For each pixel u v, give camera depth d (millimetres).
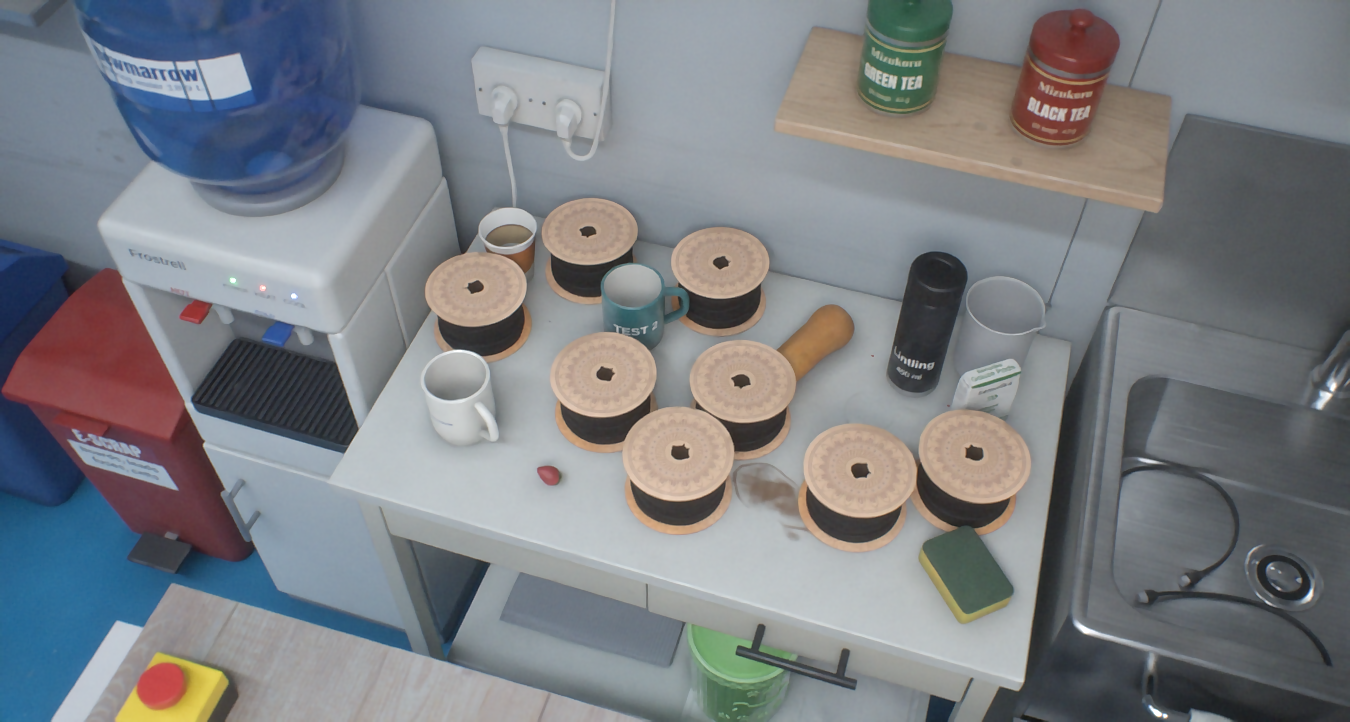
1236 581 1421
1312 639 1375
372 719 1102
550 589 1920
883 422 1475
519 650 1860
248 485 1810
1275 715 1254
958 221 1478
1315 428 1412
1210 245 1379
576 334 1558
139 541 2149
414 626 1714
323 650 1144
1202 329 1468
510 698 1117
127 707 1050
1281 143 1254
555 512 1386
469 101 1579
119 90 1250
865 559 1352
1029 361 1540
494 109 1486
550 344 1546
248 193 1442
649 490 1319
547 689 1822
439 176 1590
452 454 1435
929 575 1335
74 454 2006
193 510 2042
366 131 1518
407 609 1675
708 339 1556
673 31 1394
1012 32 1262
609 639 1864
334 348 1456
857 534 1349
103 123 1853
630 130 1530
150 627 1157
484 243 1550
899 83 1192
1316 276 1367
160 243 1399
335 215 1421
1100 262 1458
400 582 1612
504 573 1945
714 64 1411
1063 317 1545
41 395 1866
